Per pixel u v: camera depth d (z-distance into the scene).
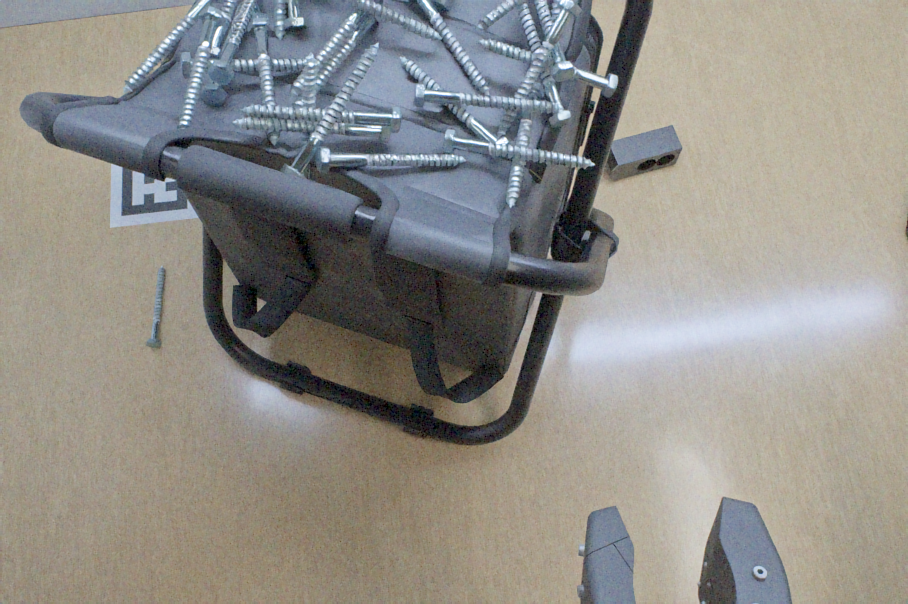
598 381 0.838
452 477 0.807
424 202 0.466
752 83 0.953
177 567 0.781
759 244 0.886
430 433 0.805
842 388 0.833
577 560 0.781
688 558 0.780
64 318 0.865
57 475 0.811
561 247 0.655
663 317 0.860
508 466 0.810
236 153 0.541
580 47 0.545
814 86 0.951
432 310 0.639
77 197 0.912
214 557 0.784
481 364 0.760
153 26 0.987
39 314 0.867
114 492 0.805
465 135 0.514
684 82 0.955
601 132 0.598
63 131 0.461
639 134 0.895
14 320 0.865
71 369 0.847
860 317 0.858
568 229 0.647
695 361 0.844
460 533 0.790
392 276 0.593
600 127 0.596
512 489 0.803
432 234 0.435
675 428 0.821
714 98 0.947
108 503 0.802
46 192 0.914
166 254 0.888
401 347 0.798
